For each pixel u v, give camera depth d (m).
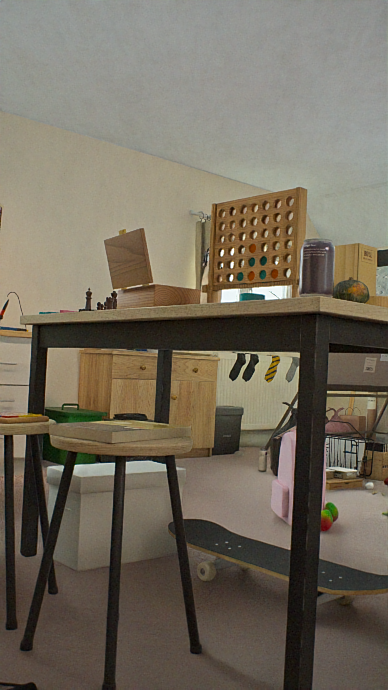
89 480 1.953
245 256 1.540
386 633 1.566
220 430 4.796
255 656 1.408
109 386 4.112
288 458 2.729
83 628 1.515
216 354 5.106
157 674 1.301
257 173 5.125
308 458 1.222
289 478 2.699
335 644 1.489
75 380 4.397
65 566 1.974
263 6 2.750
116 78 3.532
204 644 1.459
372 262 1.730
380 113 3.817
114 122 4.186
